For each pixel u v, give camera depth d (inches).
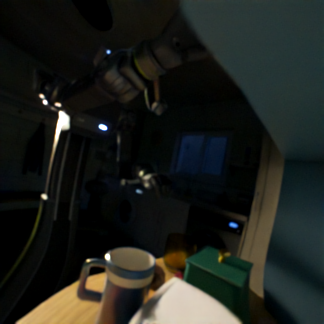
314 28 3.28
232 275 10.20
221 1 2.87
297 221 12.56
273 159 51.29
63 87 16.52
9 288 31.26
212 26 3.19
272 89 4.79
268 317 12.94
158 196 18.71
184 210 71.60
